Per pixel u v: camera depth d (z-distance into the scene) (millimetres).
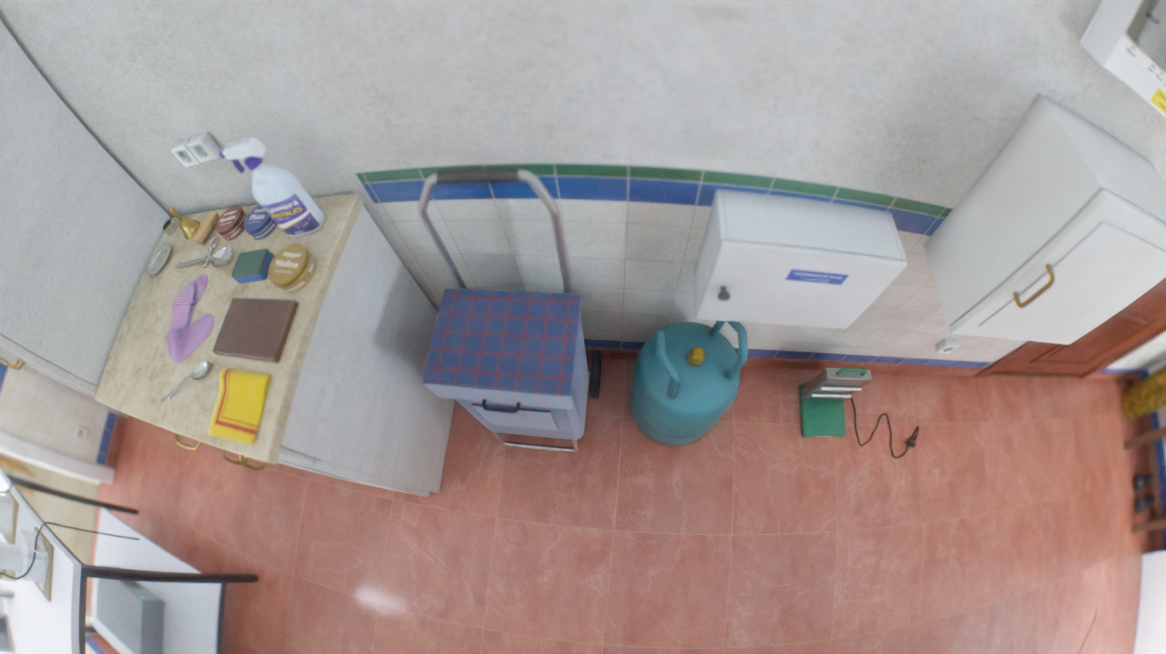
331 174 847
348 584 1323
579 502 1428
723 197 802
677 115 666
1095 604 865
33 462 1041
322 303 795
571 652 1207
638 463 1471
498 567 1345
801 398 1495
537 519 1411
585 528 1388
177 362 729
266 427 661
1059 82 365
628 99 649
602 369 1627
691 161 757
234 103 638
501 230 1007
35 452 1001
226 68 559
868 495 1337
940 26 395
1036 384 1409
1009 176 525
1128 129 341
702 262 955
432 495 1462
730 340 1423
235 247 859
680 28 519
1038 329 650
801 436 1459
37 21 278
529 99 666
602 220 942
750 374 1576
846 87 546
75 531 1347
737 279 852
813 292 858
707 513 1378
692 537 1348
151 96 574
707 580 1280
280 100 648
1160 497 896
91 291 700
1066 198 393
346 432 911
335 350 866
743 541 1325
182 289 825
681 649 1185
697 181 800
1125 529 967
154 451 1568
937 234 778
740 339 1009
